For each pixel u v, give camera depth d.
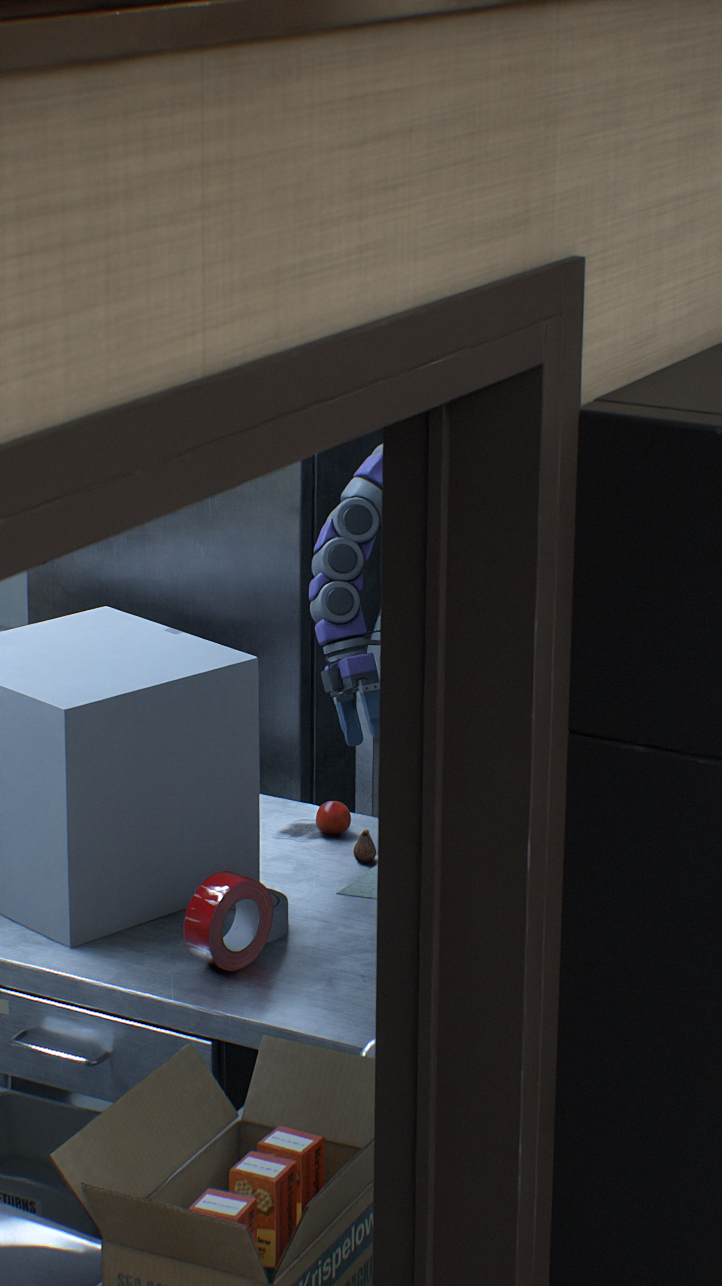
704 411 2.207
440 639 2.235
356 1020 3.656
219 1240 2.667
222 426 1.712
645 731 2.255
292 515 5.595
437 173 1.948
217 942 3.765
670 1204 2.364
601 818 2.297
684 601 2.207
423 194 1.934
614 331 2.280
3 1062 3.885
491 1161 2.358
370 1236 2.904
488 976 2.310
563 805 2.308
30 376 1.540
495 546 2.198
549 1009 2.350
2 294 1.504
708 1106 2.320
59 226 1.543
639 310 2.321
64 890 3.858
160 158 1.624
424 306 1.951
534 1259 2.409
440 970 2.332
